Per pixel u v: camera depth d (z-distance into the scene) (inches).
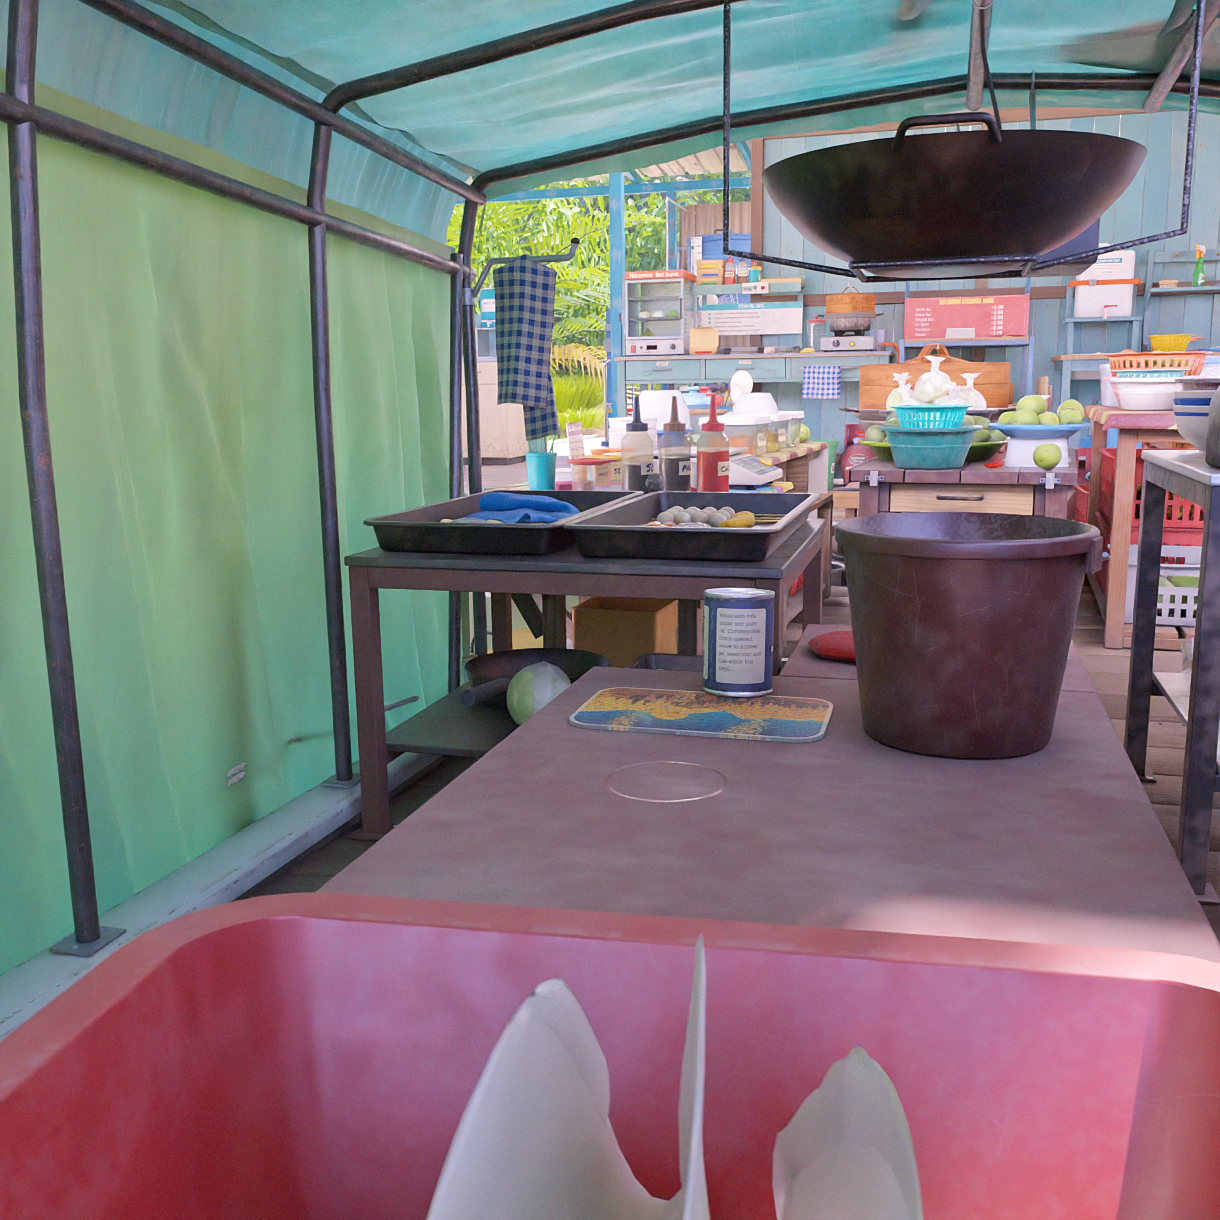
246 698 64.55
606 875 31.64
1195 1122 10.78
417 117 66.76
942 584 39.12
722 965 11.62
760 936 11.81
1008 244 51.72
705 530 58.57
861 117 76.00
